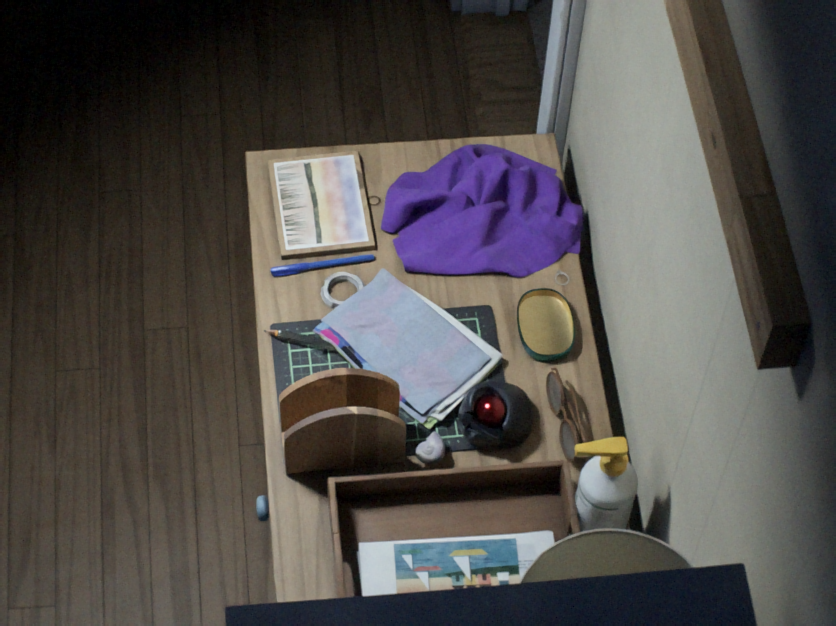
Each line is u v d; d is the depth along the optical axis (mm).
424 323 2403
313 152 2592
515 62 3763
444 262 2475
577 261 2494
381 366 2365
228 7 3845
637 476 2320
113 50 3768
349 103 3698
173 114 3671
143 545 3115
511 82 3731
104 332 3364
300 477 2290
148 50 3770
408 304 2418
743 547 1805
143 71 3736
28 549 3103
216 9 3841
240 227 3511
